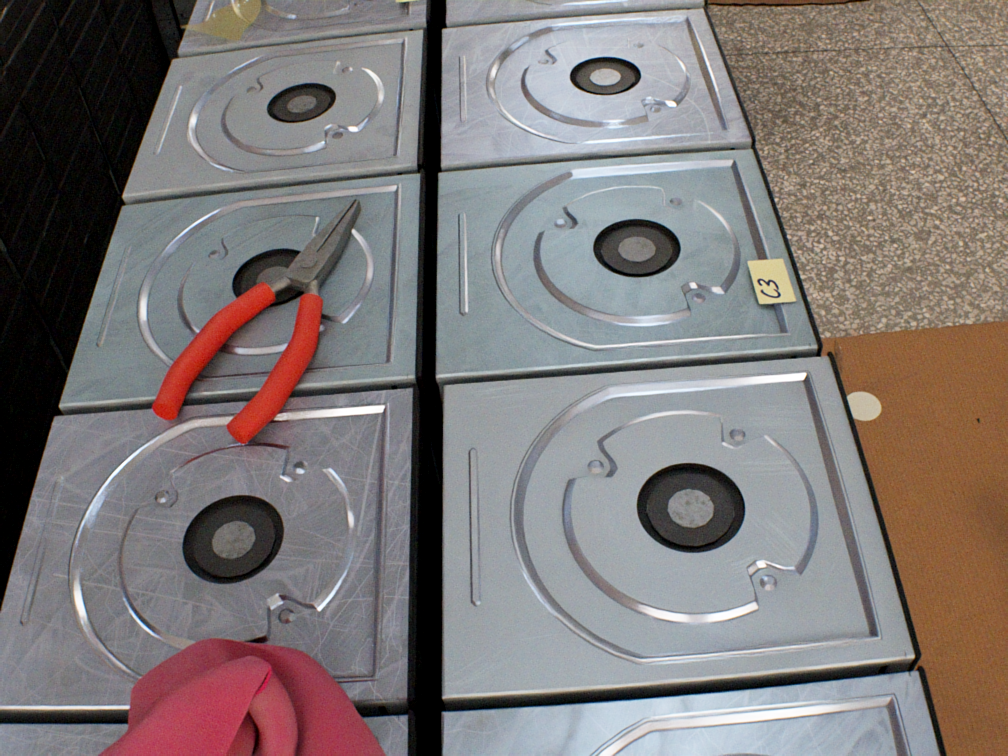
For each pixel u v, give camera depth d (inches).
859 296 66.20
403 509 16.14
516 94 23.48
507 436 16.91
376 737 13.67
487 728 13.65
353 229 20.79
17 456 39.48
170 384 17.66
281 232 20.80
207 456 17.14
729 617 14.50
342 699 13.12
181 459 17.26
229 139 23.32
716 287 18.74
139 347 19.00
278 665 13.58
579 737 13.45
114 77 51.89
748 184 20.59
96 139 49.53
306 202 21.51
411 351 18.33
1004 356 61.44
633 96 22.91
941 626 50.18
